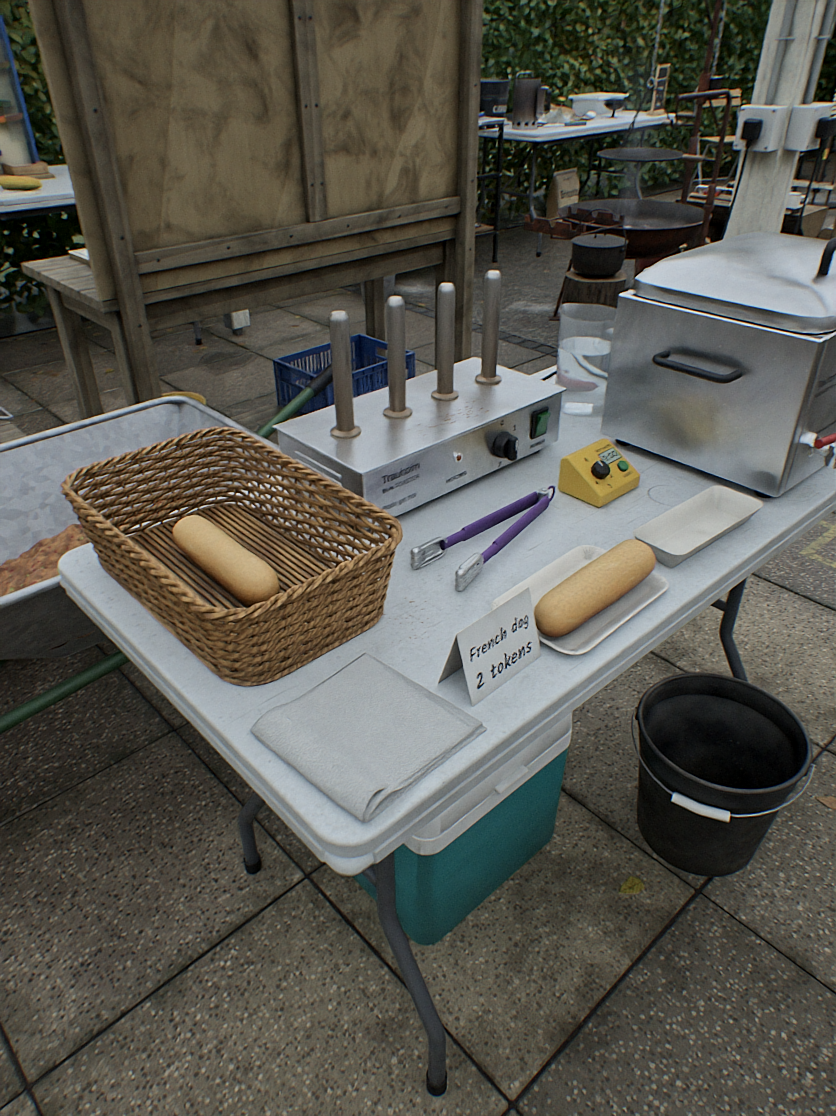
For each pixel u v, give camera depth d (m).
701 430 1.159
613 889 1.456
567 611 0.857
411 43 2.207
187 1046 1.242
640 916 1.413
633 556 0.930
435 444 1.071
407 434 1.092
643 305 1.153
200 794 1.640
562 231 3.578
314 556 1.021
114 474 1.023
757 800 1.326
